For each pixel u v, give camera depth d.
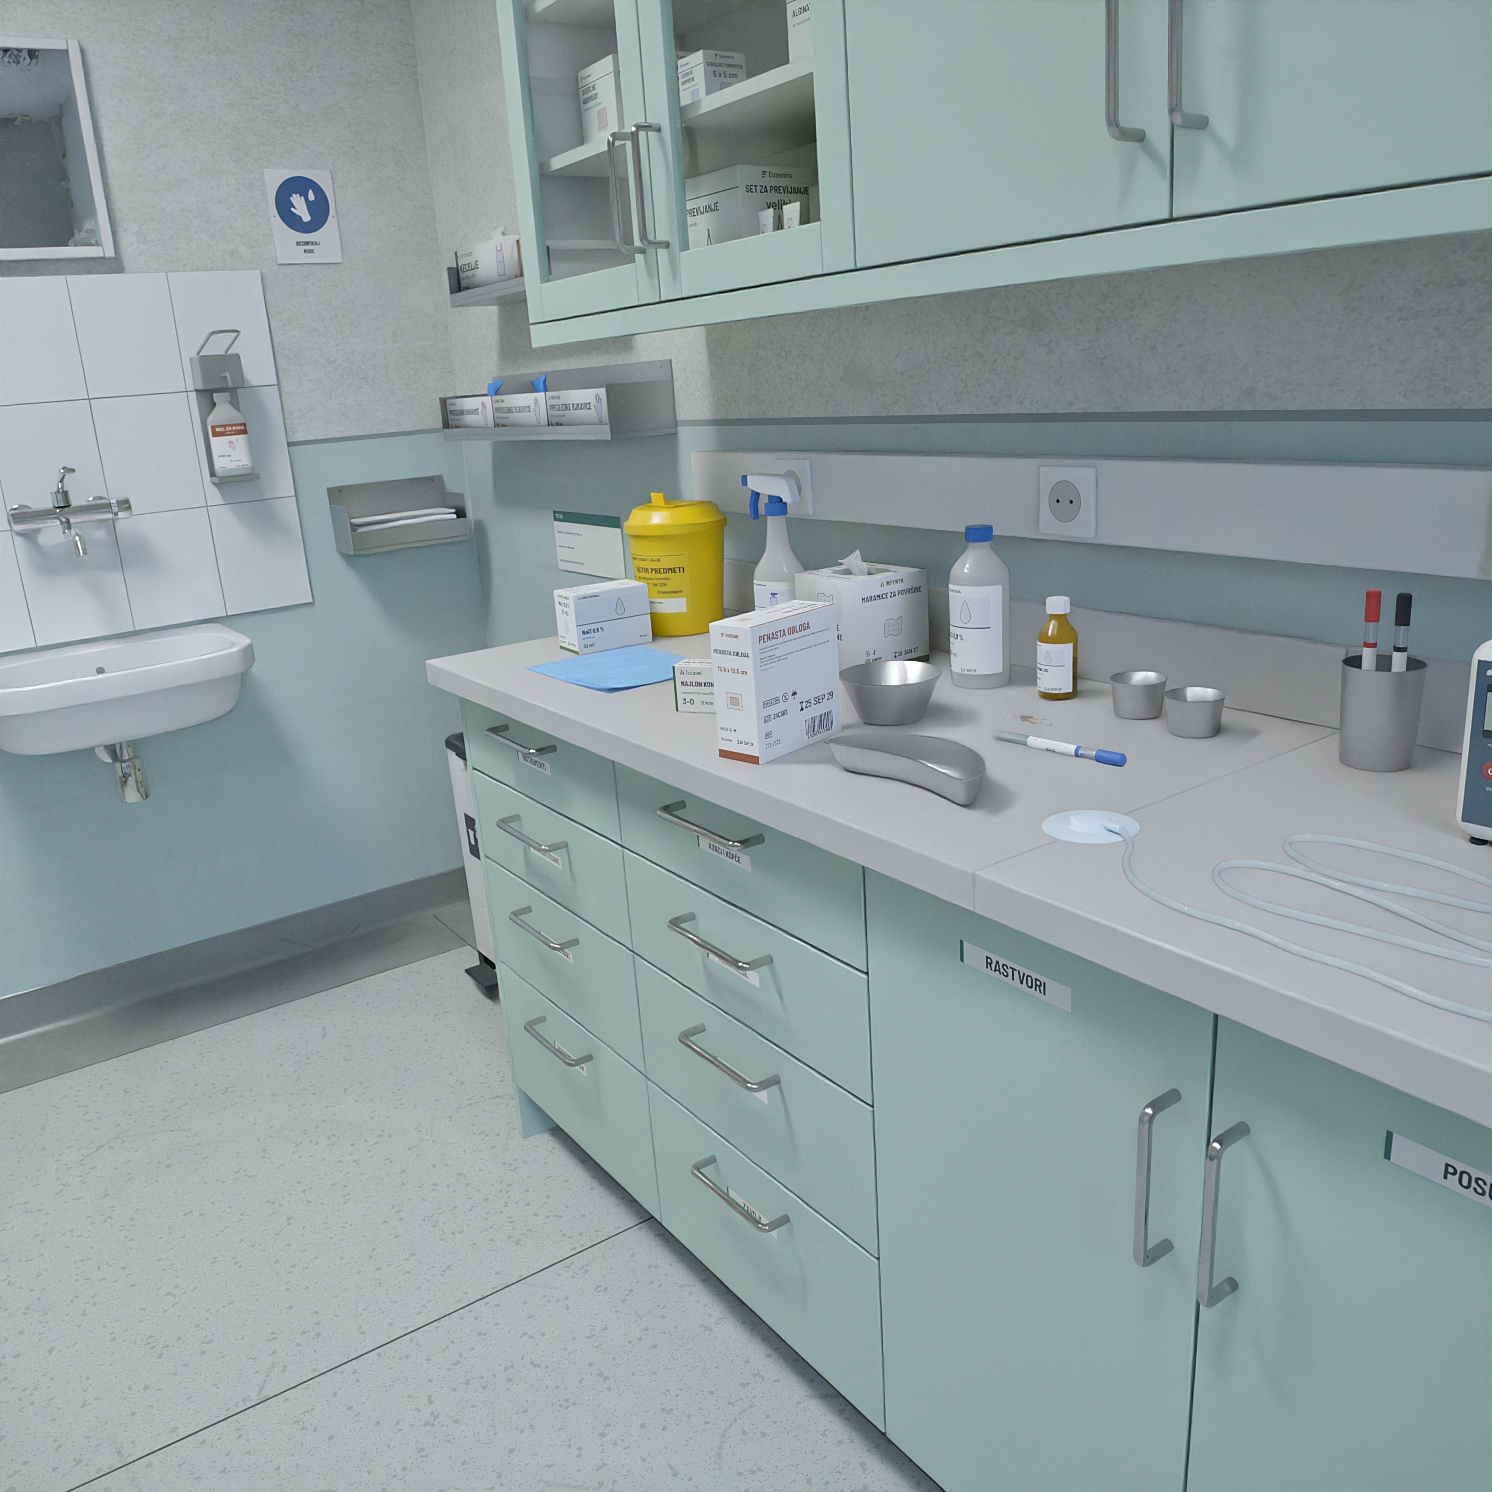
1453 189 0.822
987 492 1.618
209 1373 1.742
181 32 2.546
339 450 2.914
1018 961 1.068
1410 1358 0.828
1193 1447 1.019
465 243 2.828
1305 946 0.853
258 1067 2.567
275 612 2.905
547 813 1.836
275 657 2.926
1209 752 1.274
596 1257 1.937
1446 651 1.219
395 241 2.889
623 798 1.620
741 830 1.396
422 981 2.903
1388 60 0.834
